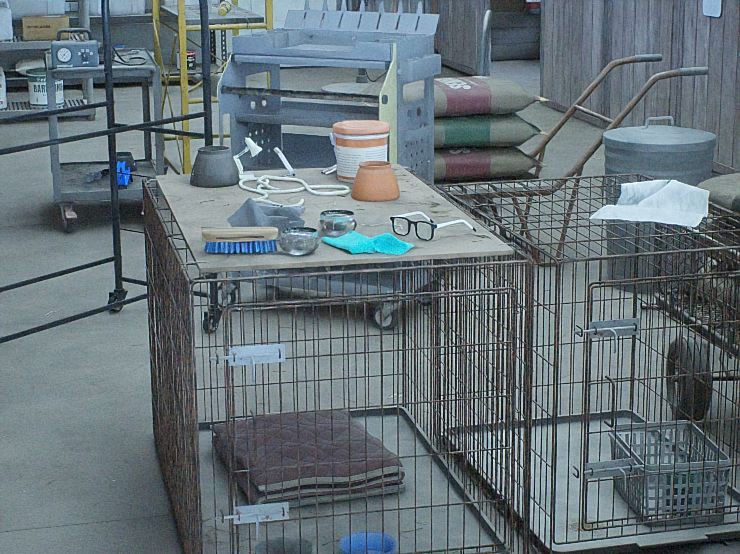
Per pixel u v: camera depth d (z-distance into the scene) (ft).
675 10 29.503
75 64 23.695
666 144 19.655
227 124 34.268
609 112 32.904
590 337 11.889
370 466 13.693
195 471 11.271
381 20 19.484
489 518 13.319
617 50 32.287
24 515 13.463
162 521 13.314
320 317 19.369
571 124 33.879
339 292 18.917
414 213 12.267
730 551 12.636
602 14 32.890
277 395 16.495
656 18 30.337
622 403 16.159
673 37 29.665
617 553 12.617
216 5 26.409
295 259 11.330
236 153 19.332
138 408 16.131
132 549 12.768
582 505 12.228
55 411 16.062
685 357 15.211
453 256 11.483
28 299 20.300
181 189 13.870
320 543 12.728
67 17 34.519
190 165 24.372
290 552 12.491
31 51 42.078
